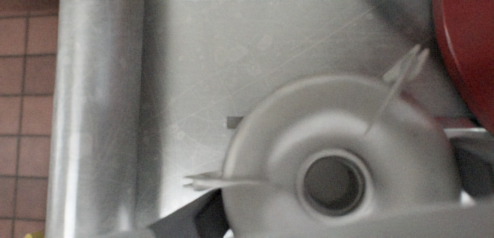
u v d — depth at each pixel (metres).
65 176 0.122
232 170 0.109
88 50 0.126
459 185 0.098
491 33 0.104
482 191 0.089
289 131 0.108
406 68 0.095
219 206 0.128
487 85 0.114
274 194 0.109
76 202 0.122
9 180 1.166
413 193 0.100
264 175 0.108
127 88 0.135
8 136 1.183
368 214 0.105
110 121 0.128
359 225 0.051
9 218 1.156
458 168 0.099
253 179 0.108
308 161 0.109
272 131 0.108
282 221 0.108
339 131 0.108
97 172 0.125
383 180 0.105
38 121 1.163
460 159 0.099
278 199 0.110
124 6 0.134
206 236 0.111
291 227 0.108
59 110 0.127
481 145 0.091
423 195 0.099
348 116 0.105
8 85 1.198
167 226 0.096
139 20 0.144
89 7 0.128
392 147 0.103
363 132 0.106
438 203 0.098
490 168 0.082
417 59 0.096
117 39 0.132
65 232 0.121
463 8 0.114
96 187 0.124
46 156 1.147
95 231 0.123
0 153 1.181
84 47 0.126
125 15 0.135
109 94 0.129
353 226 0.052
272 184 0.102
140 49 0.147
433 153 0.099
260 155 0.108
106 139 0.127
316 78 0.107
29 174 1.154
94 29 0.127
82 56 0.126
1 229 1.157
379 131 0.103
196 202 0.120
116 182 0.129
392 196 0.104
